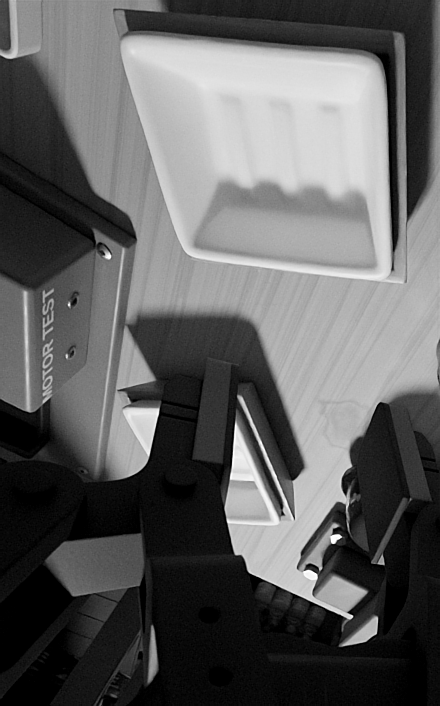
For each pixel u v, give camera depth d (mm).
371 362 366
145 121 237
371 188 250
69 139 291
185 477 86
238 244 276
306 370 379
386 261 265
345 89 230
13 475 74
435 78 246
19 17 239
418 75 247
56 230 304
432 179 277
